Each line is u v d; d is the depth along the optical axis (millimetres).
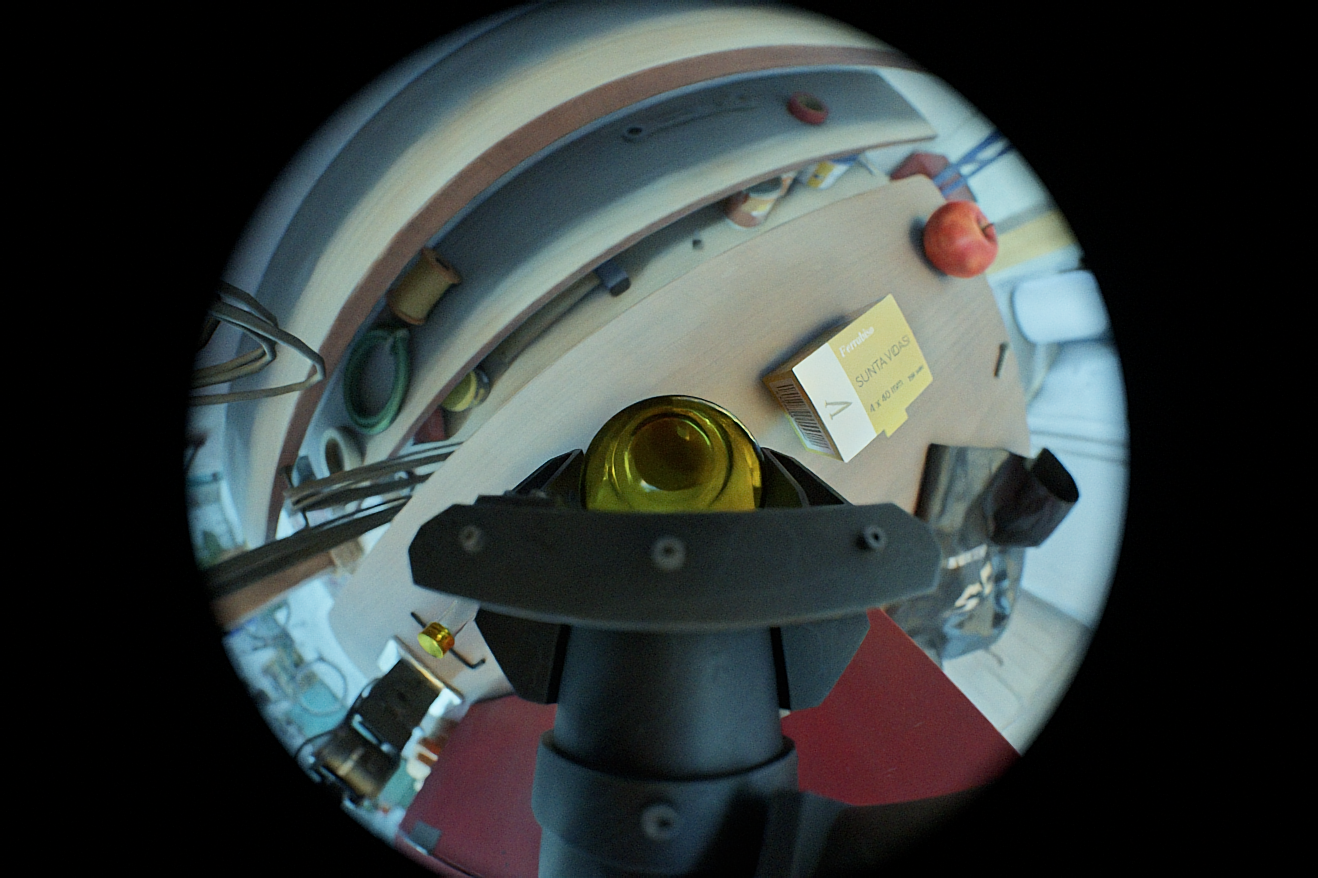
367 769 91
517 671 51
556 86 65
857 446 135
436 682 238
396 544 211
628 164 213
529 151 88
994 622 165
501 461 191
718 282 166
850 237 153
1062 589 258
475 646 229
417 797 100
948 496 170
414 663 234
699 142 204
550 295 255
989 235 92
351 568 441
